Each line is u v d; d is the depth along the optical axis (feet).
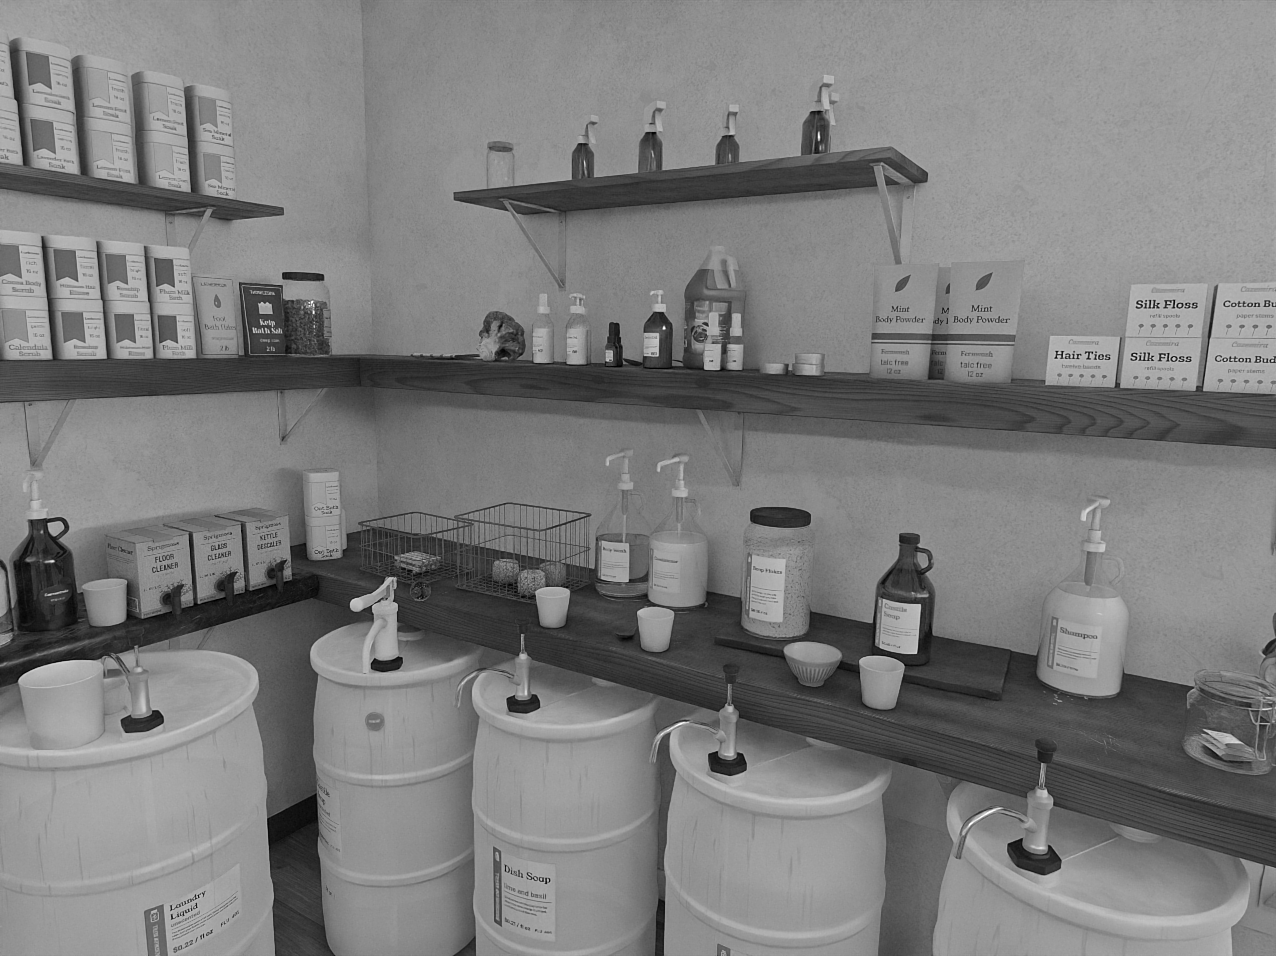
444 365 7.835
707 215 7.300
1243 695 4.554
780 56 6.770
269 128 8.430
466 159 8.671
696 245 7.395
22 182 6.280
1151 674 5.936
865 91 6.452
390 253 9.447
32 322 6.063
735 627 6.595
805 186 6.552
